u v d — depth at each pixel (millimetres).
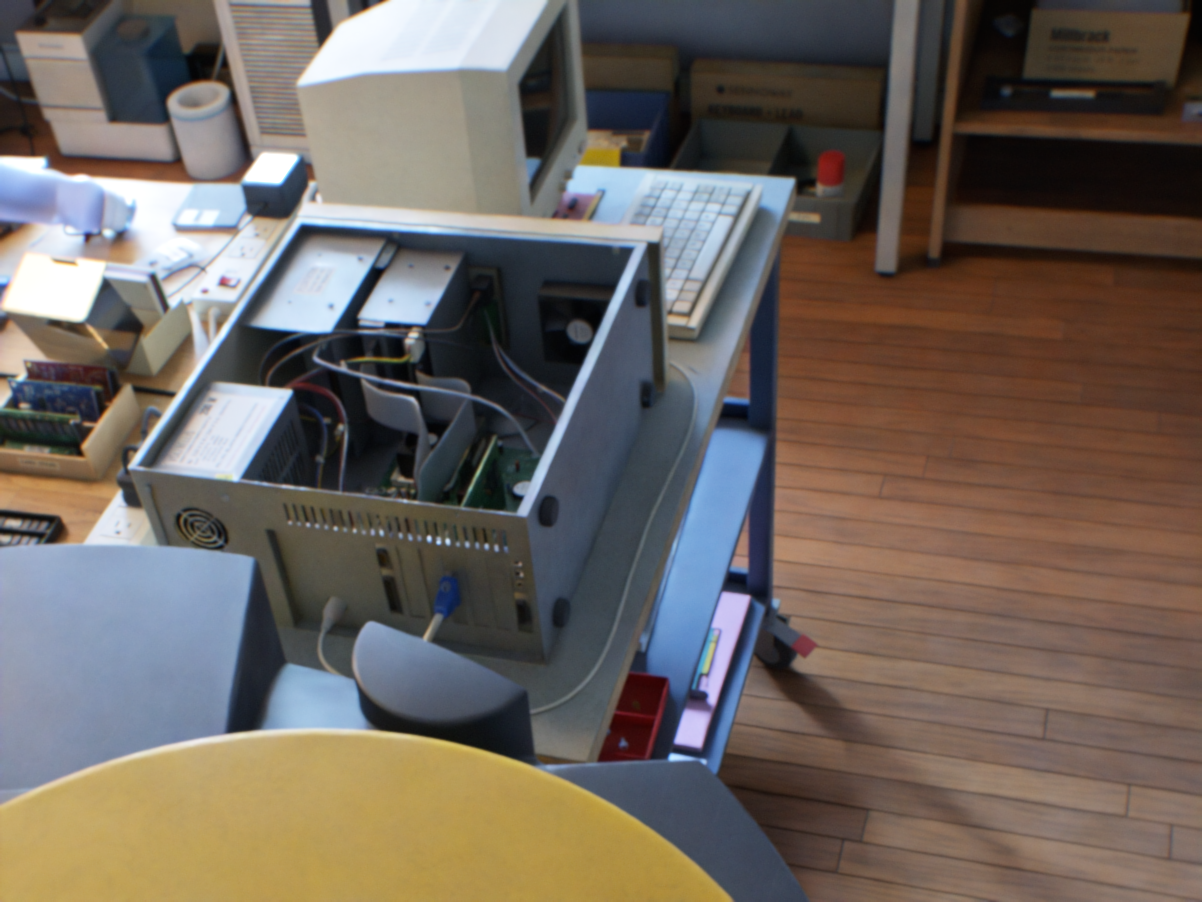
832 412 2859
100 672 939
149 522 1452
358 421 1624
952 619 2505
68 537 1693
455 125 1696
